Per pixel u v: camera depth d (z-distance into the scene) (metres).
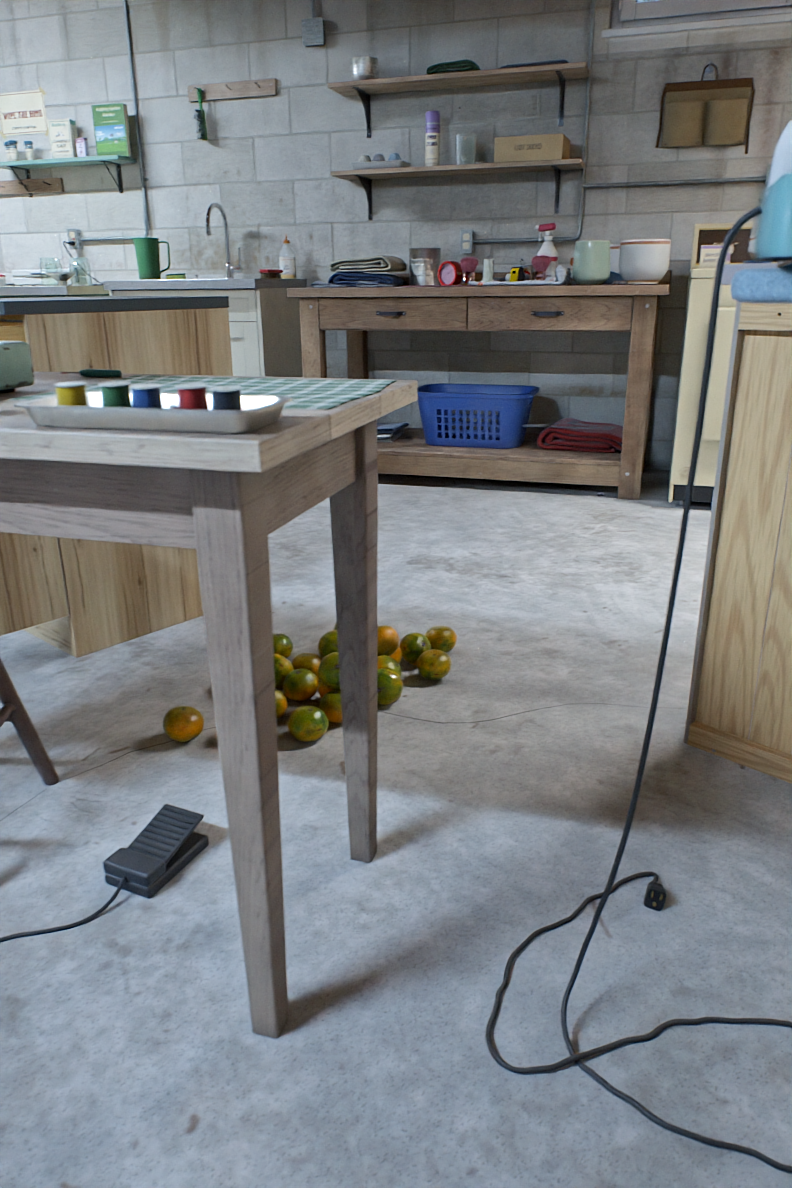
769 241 0.726
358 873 1.348
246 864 0.966
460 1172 0.894
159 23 4.200
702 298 3.173
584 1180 0.884
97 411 0.787
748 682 1.609
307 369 3.866
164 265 4.610
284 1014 1.065
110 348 2.023
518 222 4.015
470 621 2.345
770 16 3.473
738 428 1.502
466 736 1.751
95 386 1.131
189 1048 1.042
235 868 0.973
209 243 4.495
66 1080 1.002
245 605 0.846
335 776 1.614
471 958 1.176
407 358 4.384
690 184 3.756
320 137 4.154
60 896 1.304
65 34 4.359
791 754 1.586
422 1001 1.107
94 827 1.470
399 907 1.274
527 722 1.804
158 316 2.098
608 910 1.263
